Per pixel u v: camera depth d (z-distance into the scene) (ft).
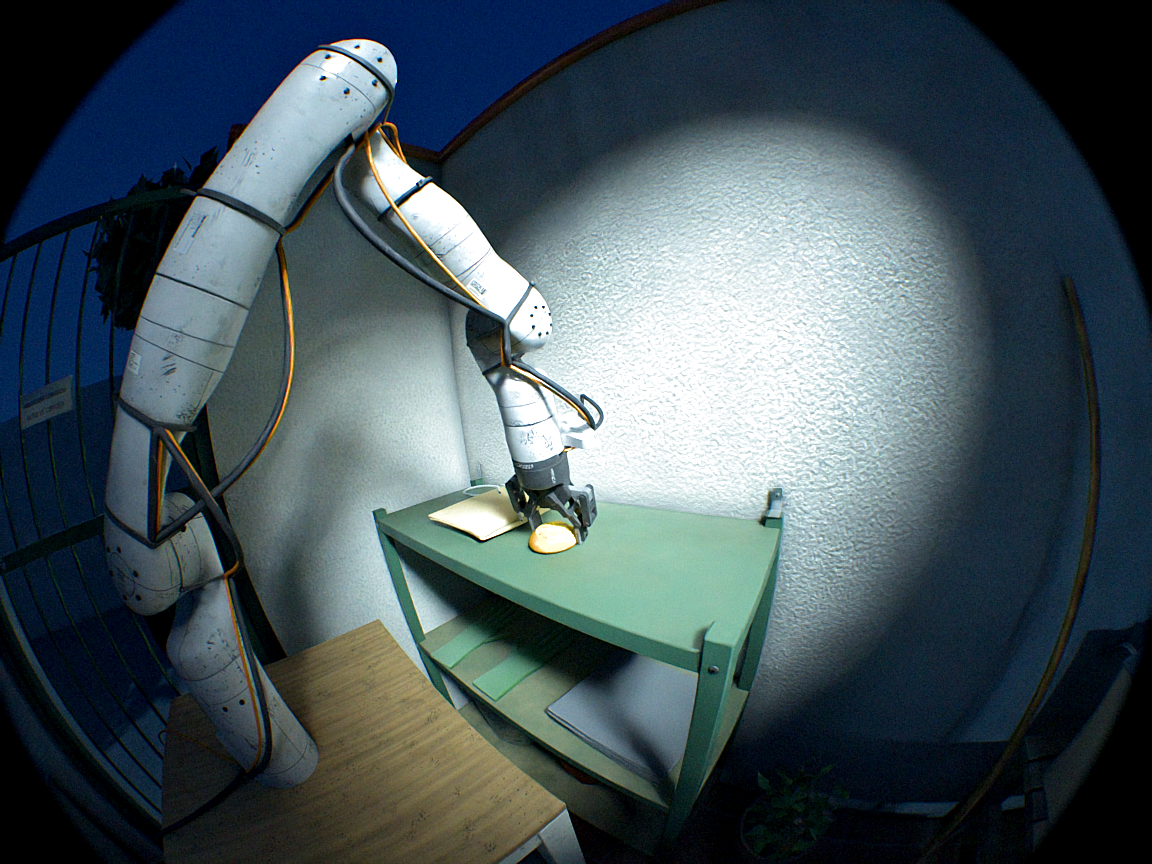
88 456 3.421
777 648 1.760
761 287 1.416
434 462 3.162
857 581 1.381
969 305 0.699
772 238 1.288
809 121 0.856
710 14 0.713
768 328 1.459
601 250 1.934
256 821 0.404
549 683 2.237
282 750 0.640
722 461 1.807
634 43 1.136
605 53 1.291
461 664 2.485
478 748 0.948
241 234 0.401
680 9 0.766
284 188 0.424
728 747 1.992
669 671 2.064
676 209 1.550
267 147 0.325
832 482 1.417
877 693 1.284
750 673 1.794
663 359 1.889
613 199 1.762
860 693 1.369
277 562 2.046
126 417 0.329
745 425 1.674
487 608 3.308
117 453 0.328
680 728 1.574
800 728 1.676
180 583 0.505
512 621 3.042
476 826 0.633
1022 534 0.634
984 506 0.823
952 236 0.632
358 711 1.070
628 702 1.855
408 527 2.264
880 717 1.250
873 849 0.775
